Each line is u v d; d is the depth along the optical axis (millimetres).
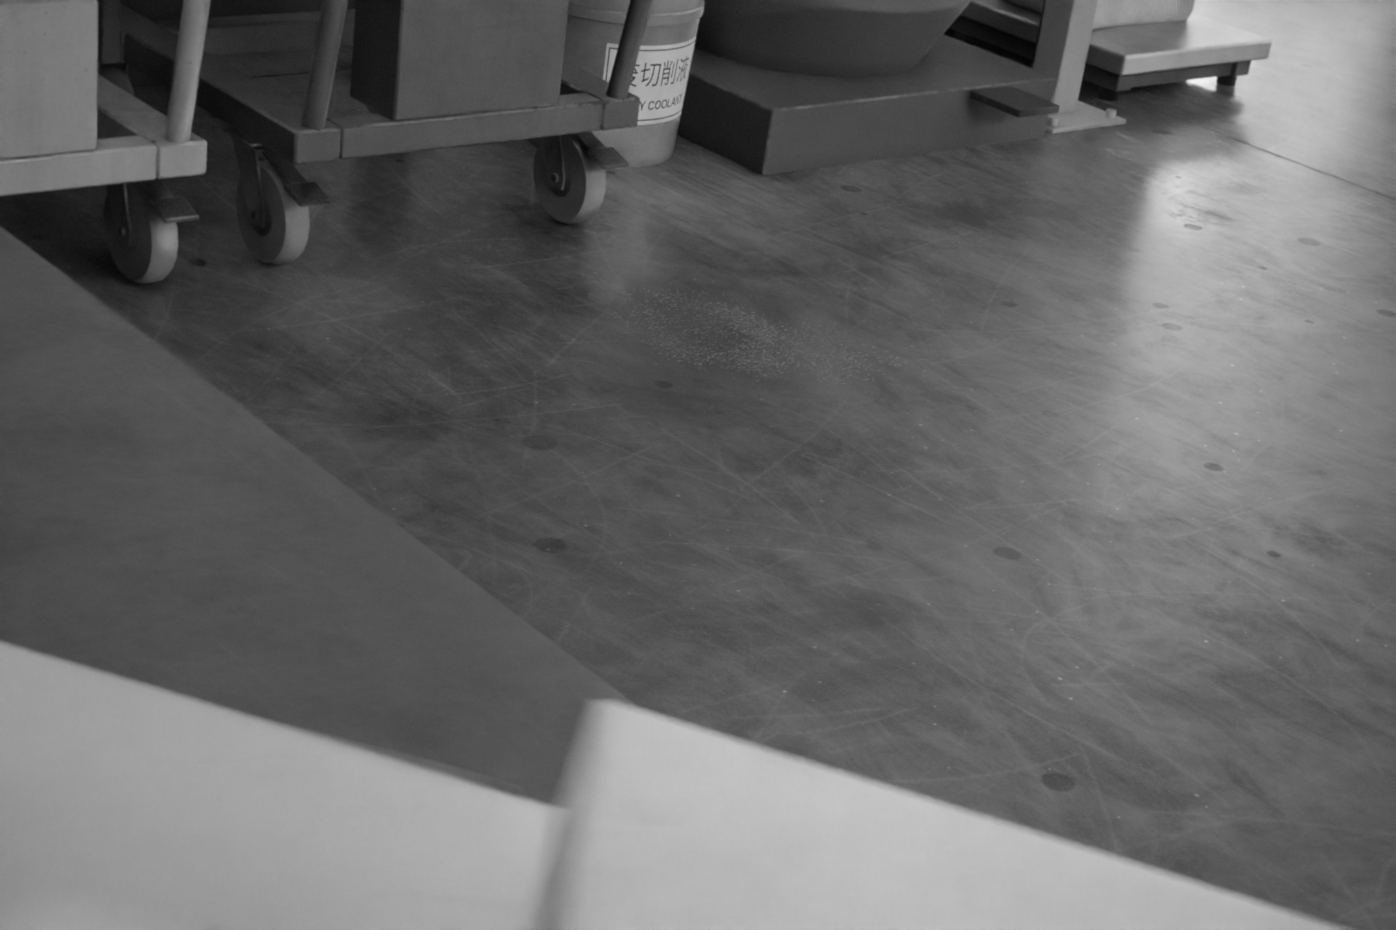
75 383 392
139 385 394
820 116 3382
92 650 315
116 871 59
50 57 2409
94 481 360
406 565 348
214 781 65
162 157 2540
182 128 2539
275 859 62
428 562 350
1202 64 4048
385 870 64
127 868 59
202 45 2493
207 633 323
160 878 59
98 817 61
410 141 2743
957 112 3569
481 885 65
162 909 58
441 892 63
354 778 69
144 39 2889
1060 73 3799
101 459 367
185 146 2552
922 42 3547
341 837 65
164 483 362
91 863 59
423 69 2713
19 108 2411
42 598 326
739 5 3431
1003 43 4132
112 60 2913
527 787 298
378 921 61
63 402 384
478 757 303
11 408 380
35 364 396
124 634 320
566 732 311
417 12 2675
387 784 69
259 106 2704
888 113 3471
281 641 323
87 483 359
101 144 2509
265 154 2736
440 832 67
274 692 311
